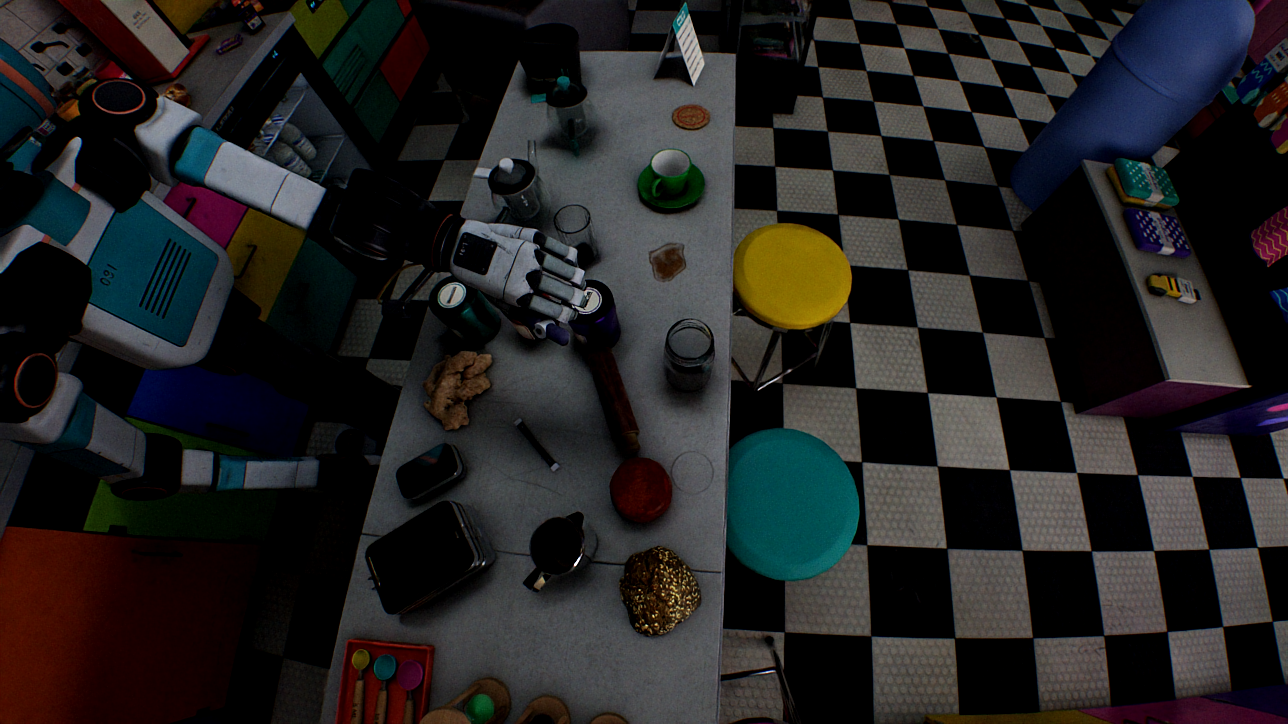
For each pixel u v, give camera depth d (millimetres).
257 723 1270
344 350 1794
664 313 764
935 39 2530
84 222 394
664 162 841
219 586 1235
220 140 513
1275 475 1468
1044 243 1806
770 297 1070
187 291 548
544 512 644
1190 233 1409
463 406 692
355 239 373
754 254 1118
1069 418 1600
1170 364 1230
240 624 1304
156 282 500
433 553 554
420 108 2371
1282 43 934
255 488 745
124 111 433
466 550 555
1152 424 1577
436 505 577
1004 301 1800
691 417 693
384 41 1915
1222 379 1205
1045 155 1814
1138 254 1390
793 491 896
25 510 720
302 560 1477
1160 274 1331
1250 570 1341
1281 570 1328
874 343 1740
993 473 1533
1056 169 1787
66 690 766
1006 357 1703
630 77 1012
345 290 1760
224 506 1262
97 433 466
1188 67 1183
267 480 760
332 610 1414
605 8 1762
